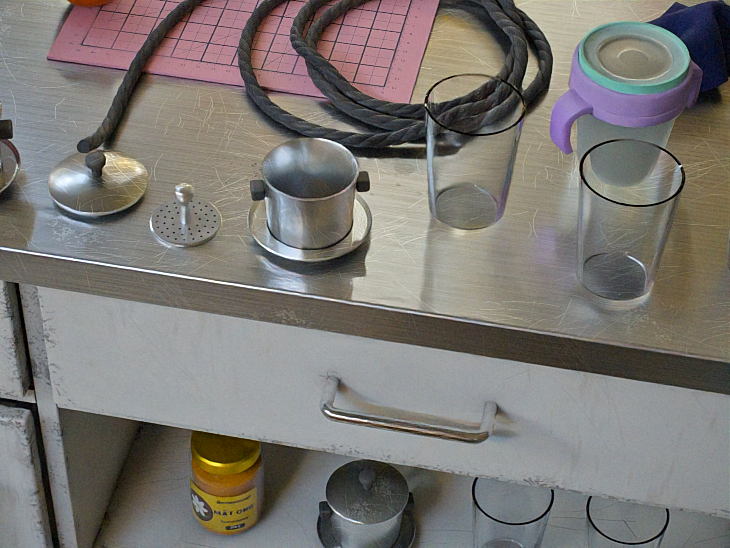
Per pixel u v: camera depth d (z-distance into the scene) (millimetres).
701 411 1269
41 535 1524
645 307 1244
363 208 1303
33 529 1520
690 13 1438
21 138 1364
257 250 1277
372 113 1379
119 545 1607
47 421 1445
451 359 1283
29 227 1289
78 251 1272
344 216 1261
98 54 1440
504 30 1459
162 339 1329
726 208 1324
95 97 1404
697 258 1283
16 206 1306
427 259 1275
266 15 1479
